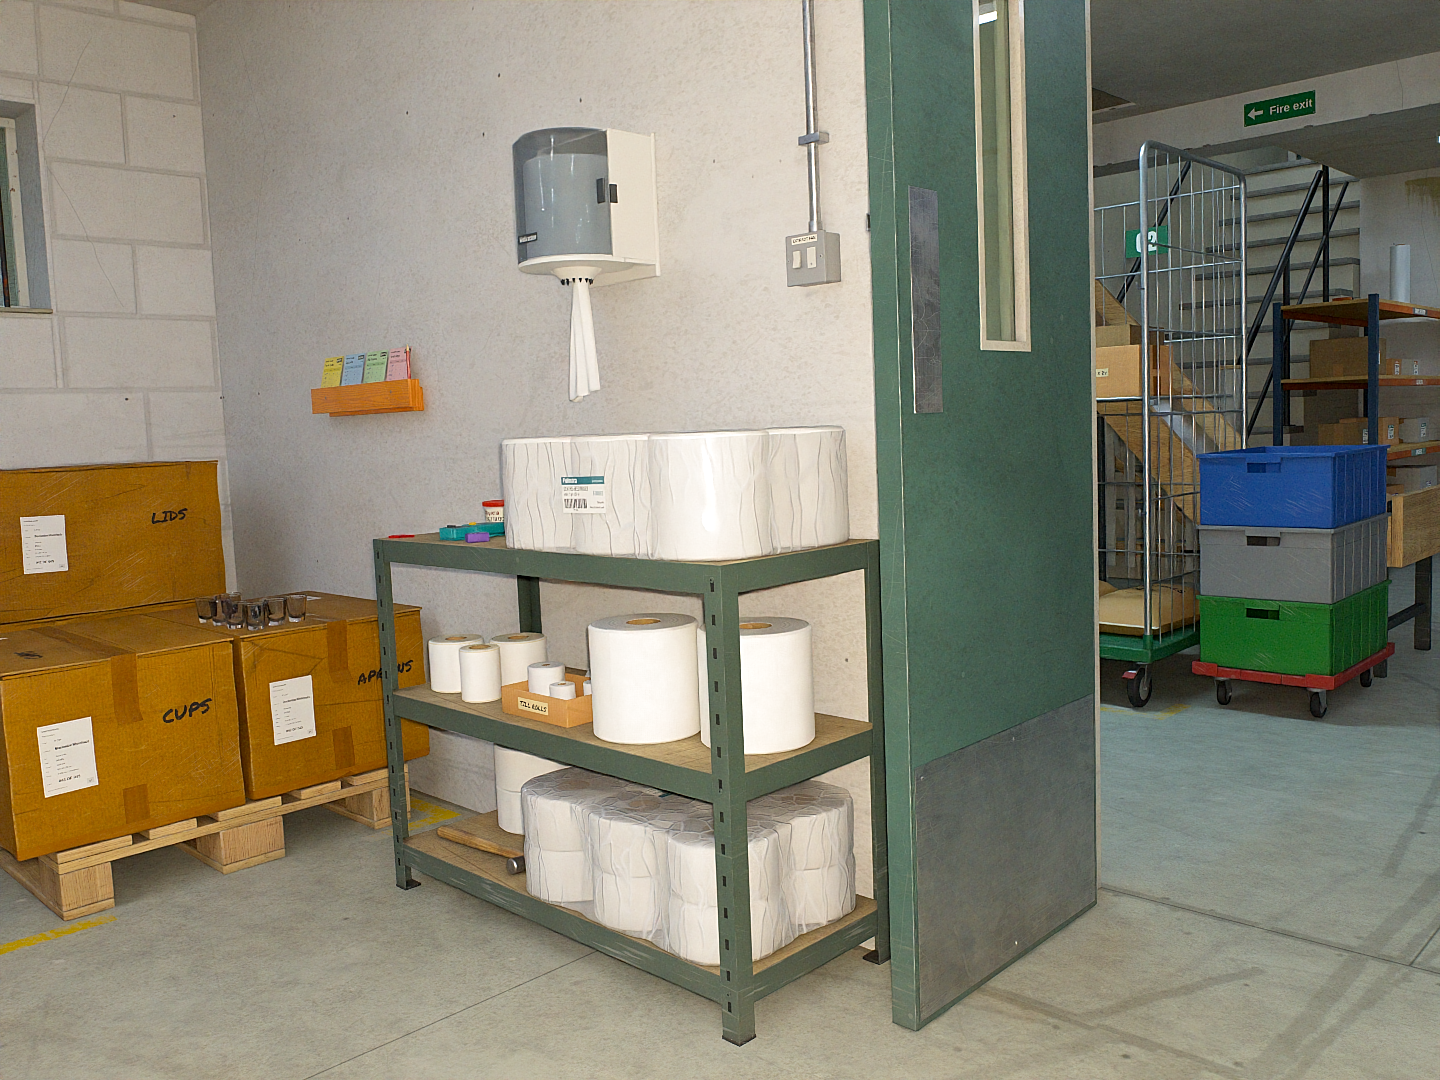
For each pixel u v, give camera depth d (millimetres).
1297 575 3462
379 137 3003
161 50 3626
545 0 2496
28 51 3362
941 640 1817
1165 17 4101
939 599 1809
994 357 1903
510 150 2628
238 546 3825
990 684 1927
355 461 3239
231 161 3608
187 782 2533
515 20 2573
